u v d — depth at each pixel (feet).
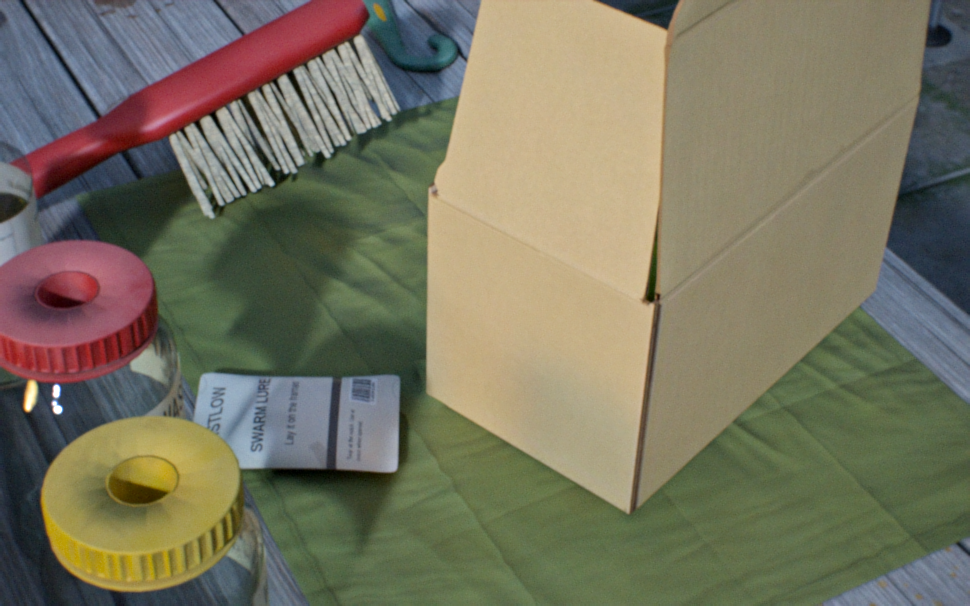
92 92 3.524
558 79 2.344
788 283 2.686
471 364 2.672
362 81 3.248
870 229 2.878
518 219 2.442
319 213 3.196
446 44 3.667
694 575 2.503
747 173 2.393
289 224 3.166
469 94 2.448
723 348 2.590
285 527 2.562
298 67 3.134
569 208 2.382
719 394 2.661
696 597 2.470
